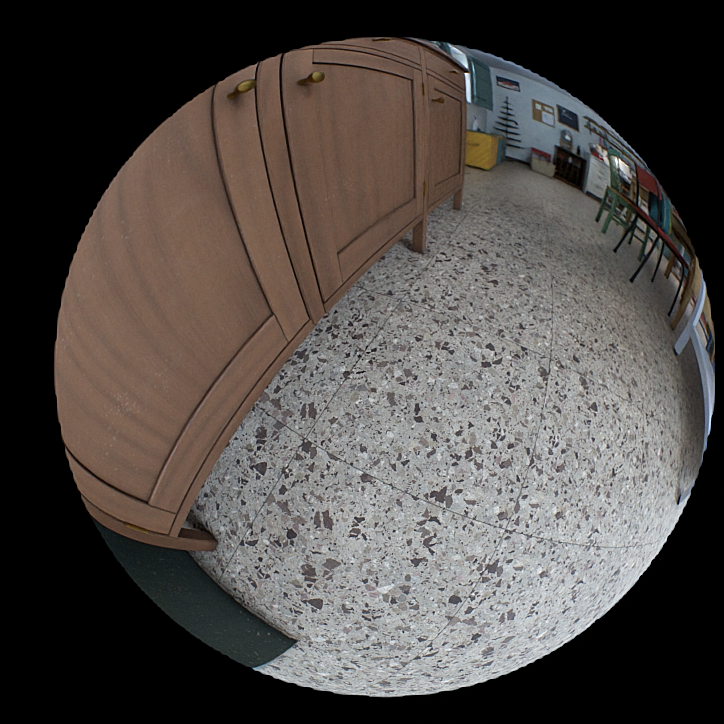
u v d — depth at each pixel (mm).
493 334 573
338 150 271
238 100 82
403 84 245
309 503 385
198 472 265
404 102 296
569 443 410
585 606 150
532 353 539
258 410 487
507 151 2764
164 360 189
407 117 341
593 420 429
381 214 470
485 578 287
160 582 106
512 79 1038
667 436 340
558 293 666
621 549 218
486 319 600
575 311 621
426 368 529
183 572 201
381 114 280
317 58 76
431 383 509
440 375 518
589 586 195
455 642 201
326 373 532
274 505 379
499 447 426
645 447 354
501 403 476
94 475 77
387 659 182
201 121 73
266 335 327
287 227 274
